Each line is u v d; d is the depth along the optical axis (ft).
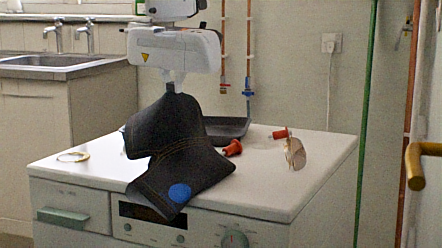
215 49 3.170
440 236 2.679
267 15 7.907
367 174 7.923
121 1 9.249
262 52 8.055
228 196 3.209
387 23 7.369
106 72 7.964
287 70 7.986
